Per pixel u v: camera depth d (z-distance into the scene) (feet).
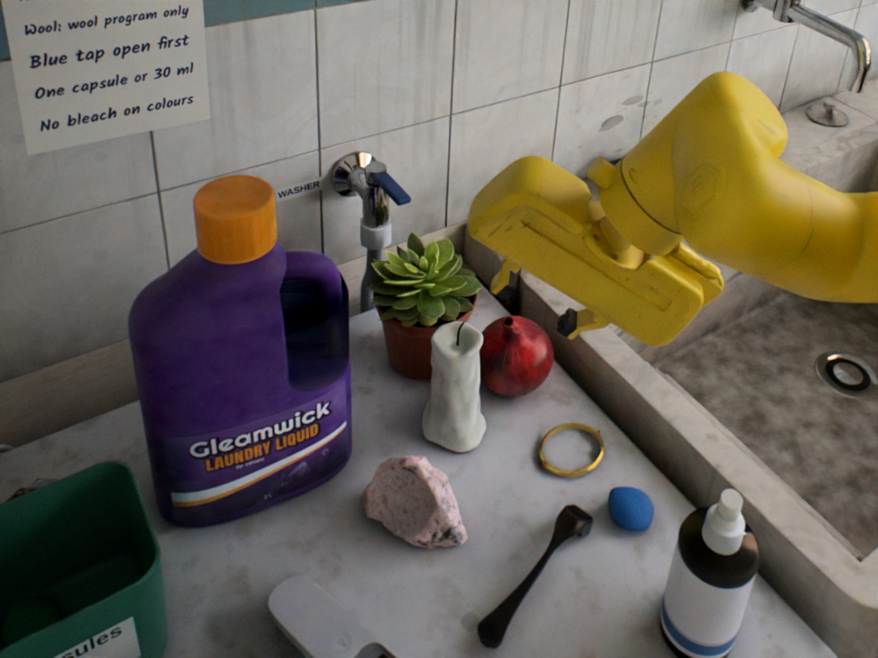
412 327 2.634
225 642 2.024
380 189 2.796
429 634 2.079
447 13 2.936
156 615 1.896
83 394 2.713
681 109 1.961
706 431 2.584
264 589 2.144
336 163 2.912
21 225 2.352
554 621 2.133
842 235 1.762
